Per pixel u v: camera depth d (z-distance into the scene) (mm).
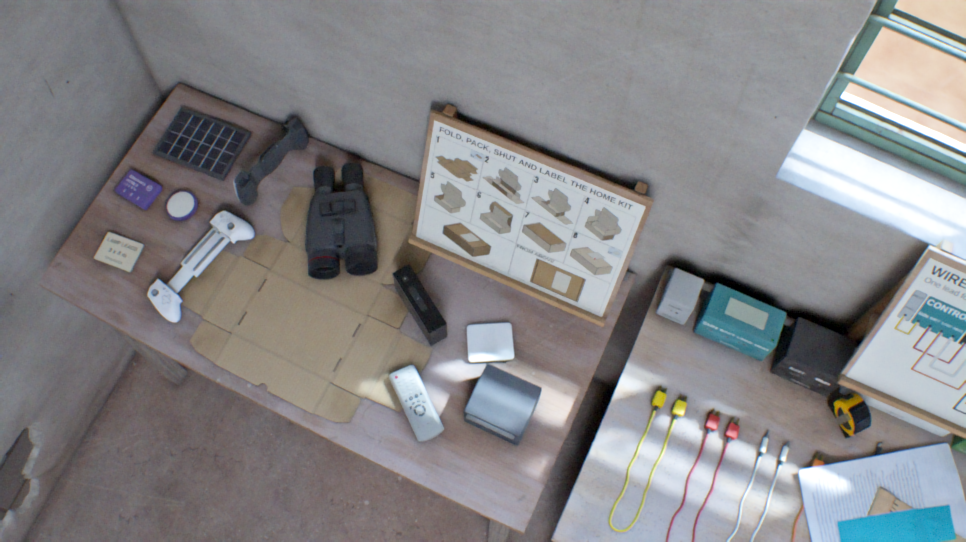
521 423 1625
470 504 1632
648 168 1492
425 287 1825
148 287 1819
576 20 1249
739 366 1649
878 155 1368
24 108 1707
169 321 1786
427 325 1699
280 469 2424
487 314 1800
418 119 1708
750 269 1621
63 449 2352
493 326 1774
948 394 1393
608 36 1248
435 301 1811
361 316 1792
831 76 1106
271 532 2346
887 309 1346
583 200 1564
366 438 1685
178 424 2475
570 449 2458
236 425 2477
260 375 1735
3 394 1993
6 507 2191
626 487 1549
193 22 1769
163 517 2356
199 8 1706
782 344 1630
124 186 1906
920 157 1341
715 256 1641
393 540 2344
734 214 1491
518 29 1328
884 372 1424
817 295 1588
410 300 1720
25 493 2261
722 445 1582
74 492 2379
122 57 1957
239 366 1742
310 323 1784
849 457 1570
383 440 1684
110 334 2382
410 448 1678
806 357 1552
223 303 1802
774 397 1622
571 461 2443
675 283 1631
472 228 1718
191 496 2384
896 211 1324
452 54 1465
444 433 1691
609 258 1622
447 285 1827
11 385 2014
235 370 1739
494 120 1587
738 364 1651
